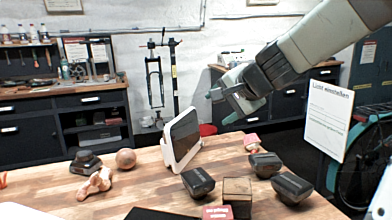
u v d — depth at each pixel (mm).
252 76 450
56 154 2276
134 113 3165
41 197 773
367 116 1476
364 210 1766
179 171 875
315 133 1542
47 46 2488
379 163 1633
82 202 745
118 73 2640
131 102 3118
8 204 585
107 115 2697
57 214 700
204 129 2854
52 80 2432
